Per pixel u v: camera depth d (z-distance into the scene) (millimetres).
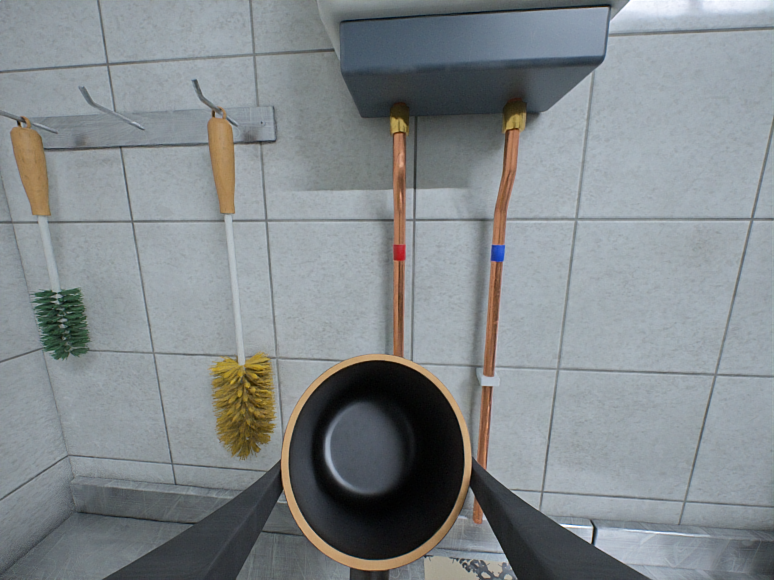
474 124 361
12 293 446
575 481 442
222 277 430
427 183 379
